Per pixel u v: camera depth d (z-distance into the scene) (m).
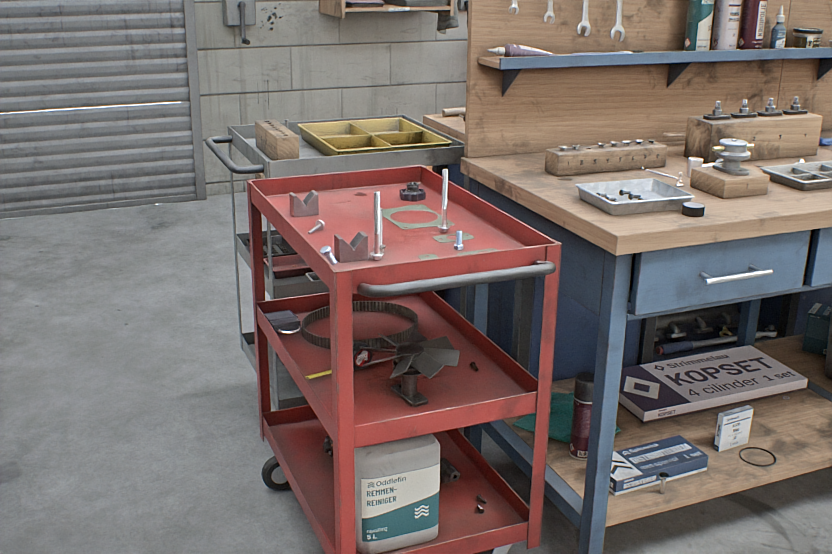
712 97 2.560
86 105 4.821
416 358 1.939
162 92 4.946
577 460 2.276
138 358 3.258
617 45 2.390
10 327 3.499
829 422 2.461
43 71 4.683
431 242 1.967
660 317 3.068
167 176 5.097
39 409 2.897
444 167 3.056
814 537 2.309
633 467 2.173
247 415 2.883
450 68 5.609
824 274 2.017
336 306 1.679
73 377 3.111
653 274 1.830
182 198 5.147
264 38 5.128
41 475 2.541
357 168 2.467
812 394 2.615
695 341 2.964
